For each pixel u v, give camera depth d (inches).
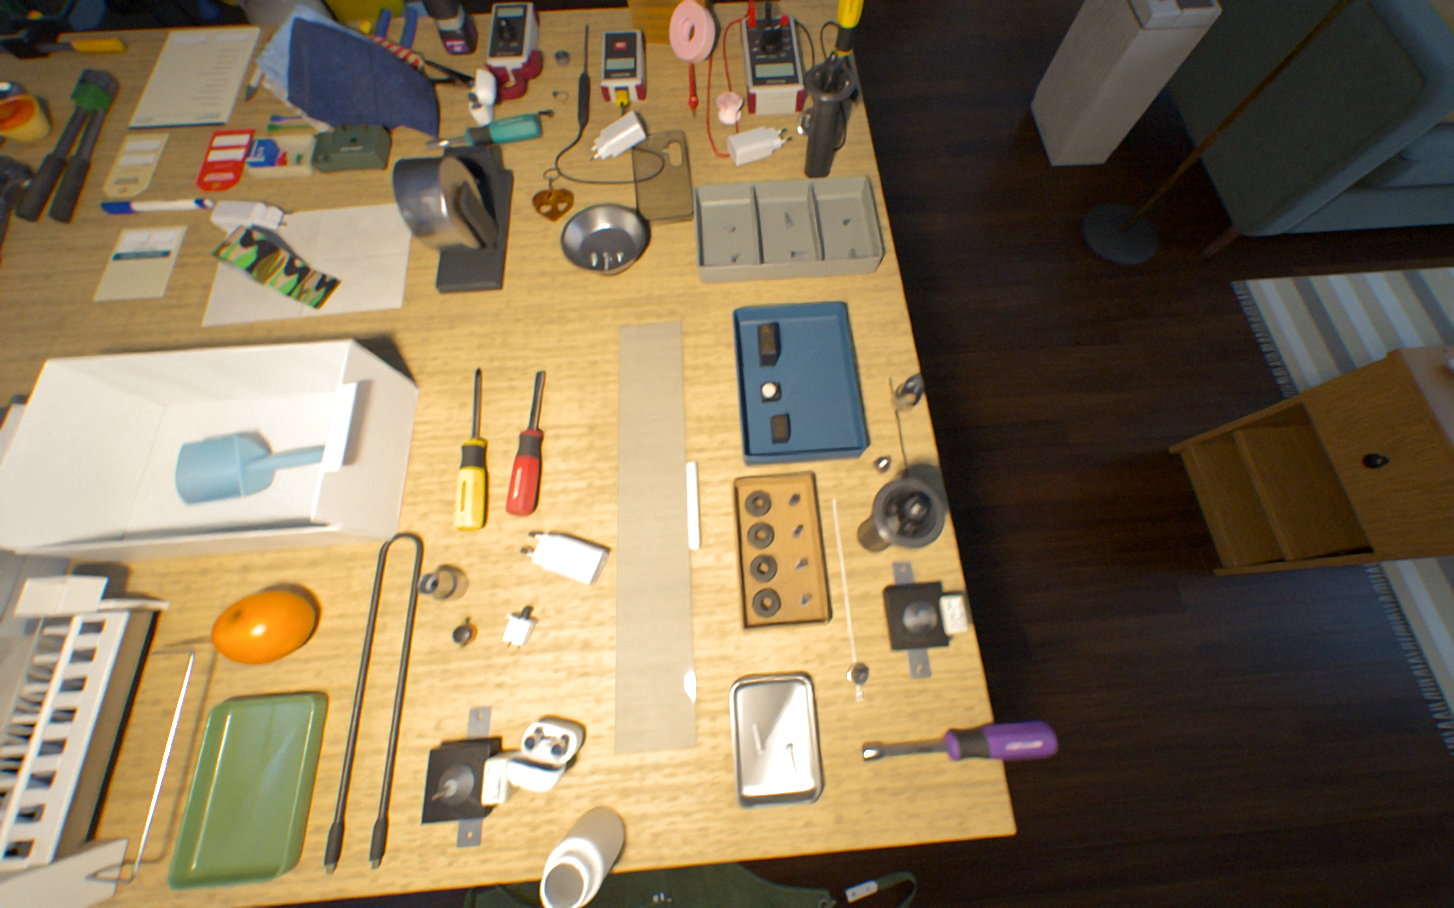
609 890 42.38
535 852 17.16
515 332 23.85
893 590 18.98
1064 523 52.84
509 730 18.37
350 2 61.40
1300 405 42.98
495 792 16.57
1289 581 50.98
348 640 19.35
